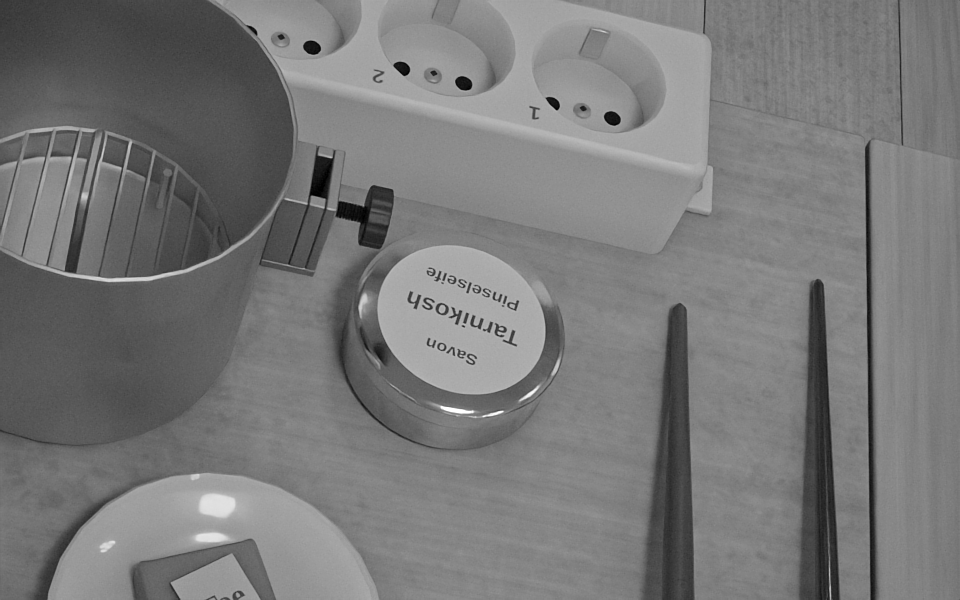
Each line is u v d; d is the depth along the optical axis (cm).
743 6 177.4
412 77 65.7
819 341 66.7
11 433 59.1
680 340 65.4
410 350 60.9
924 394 67.3
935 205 71.4
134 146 62.2
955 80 178.9
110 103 61.9
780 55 175.6
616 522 62.3
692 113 65.3
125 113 62.1
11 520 57.8
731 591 62.1
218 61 58.7
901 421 66.6
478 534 61.0
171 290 53.7
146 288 53.1
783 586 62.6
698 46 66.8
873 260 69.7
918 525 64.8
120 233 63.0
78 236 52.2
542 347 62.0
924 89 177.5
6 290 53.5
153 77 60.6
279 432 61.2
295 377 62.2
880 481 65.3
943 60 179.7
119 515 57.1
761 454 64.7
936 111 176.6
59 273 52.1
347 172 65.6
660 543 62.3
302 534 58.3
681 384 64.3
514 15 65.6
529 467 62.5
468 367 61.1
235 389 61.5
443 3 66.0
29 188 63.1
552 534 61.6
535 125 63.6
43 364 55.7
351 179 65.8
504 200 66.0
